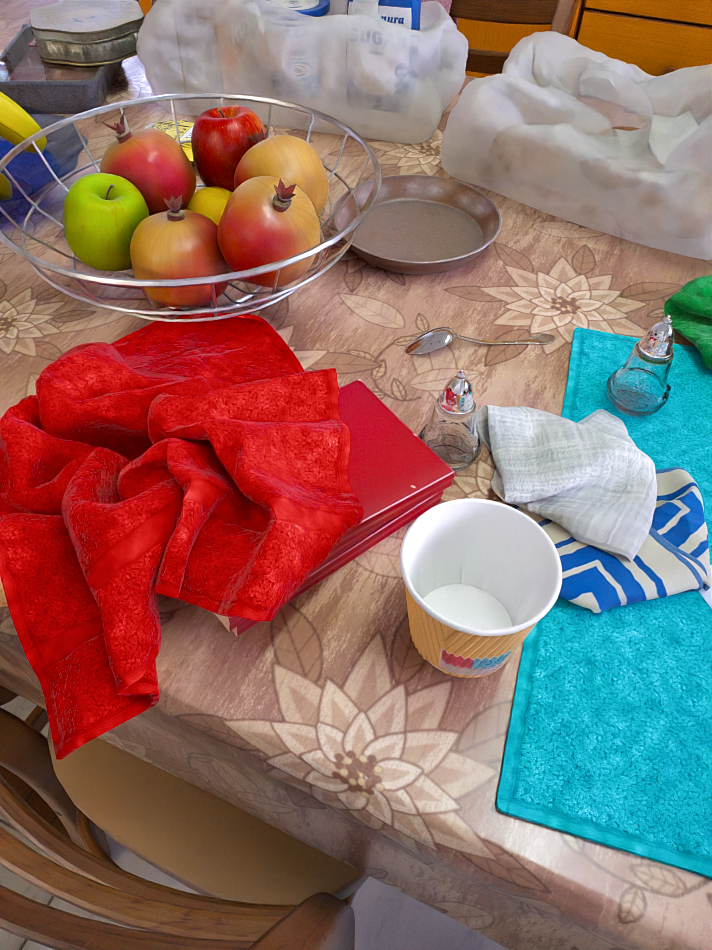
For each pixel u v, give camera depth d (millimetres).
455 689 426
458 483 533
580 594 447
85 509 421
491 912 486
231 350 625
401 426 505
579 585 450
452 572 459
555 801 381
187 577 421
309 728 410
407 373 614
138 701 423
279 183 550
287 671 433
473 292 694
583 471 502
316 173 628
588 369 615
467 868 382
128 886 513
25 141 638
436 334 622
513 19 1107
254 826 670
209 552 424
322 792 403
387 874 519
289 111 965
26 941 987
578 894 358
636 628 450
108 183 612
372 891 1033
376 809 390
